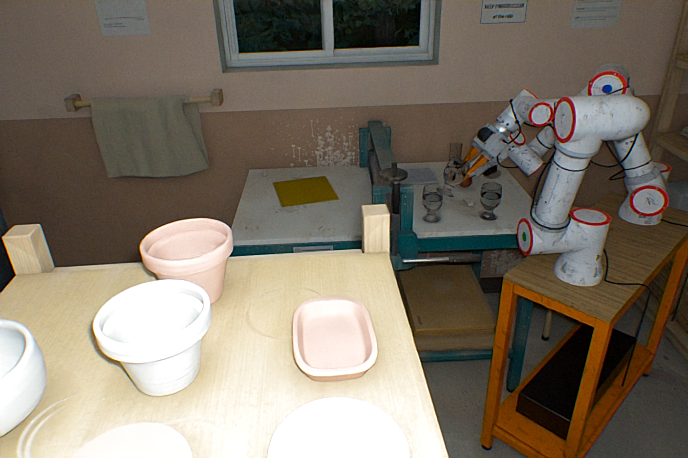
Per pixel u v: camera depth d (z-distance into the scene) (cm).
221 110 251.0
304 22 246.6
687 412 224.6
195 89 246.0
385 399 52.3
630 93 176.2
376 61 255.0
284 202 224.2
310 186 238.4
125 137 245.6
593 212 164.7
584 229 159.6
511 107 180.1
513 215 208.1
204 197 271.9
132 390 54.4
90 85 243.5
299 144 260.3
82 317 65.7
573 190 146.4
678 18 238.4
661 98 252.3
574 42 241.8
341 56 255.8
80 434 49.6
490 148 183.3
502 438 201.4
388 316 64.0
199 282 63.7
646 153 181.2
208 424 50.2
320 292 68.9
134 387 54.8
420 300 251.2
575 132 130.8
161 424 45.8
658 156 263.5
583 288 165.2
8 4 226.4
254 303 67.2
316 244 198.1
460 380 244.9
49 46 234.9
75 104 239.3
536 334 271.9
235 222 210.0
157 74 242.2
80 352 59.9
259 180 247.4
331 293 68.6
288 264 75.2
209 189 269.9
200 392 53.9
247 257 79.6
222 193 271.2
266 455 47.0
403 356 57.7
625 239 191.2
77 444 48.6
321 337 60.0
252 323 63.6
